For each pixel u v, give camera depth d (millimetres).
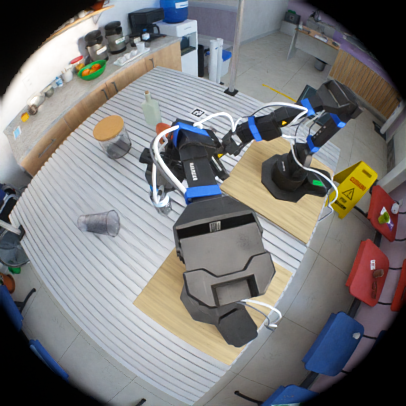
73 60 1009
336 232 1555
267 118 478
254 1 2105
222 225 253
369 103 2229
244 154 794
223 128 872
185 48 1686
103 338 523
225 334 530
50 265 621
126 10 1041
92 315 557
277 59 2750
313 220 684
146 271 629
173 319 558
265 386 1036
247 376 1095
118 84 1212
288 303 1338
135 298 591
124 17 1096
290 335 1226
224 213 246
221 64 2187
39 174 787
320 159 808
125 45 1203
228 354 507
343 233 1548
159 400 983
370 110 2317
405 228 1089
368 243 1076
